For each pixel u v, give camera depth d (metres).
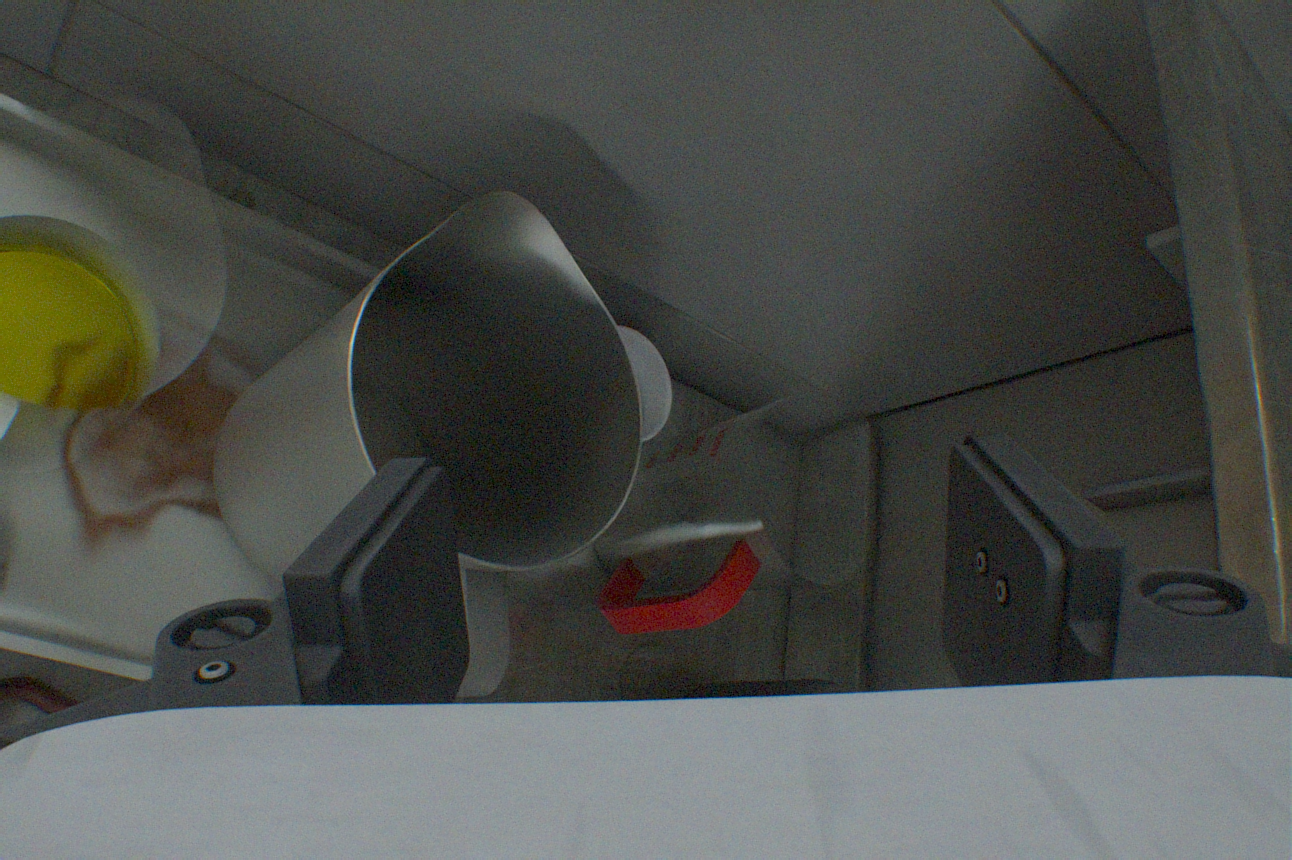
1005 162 0.463
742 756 0.050
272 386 0.412
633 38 0.421
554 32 0.423
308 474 0.371
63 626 0.408
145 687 0.086
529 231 0.405
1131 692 0.055
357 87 0.472
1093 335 0.601
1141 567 0.551
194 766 0.052
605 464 0.424
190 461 0.463
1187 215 0.265
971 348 0.640
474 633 0.358
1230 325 0.245
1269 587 0.216
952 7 0.379
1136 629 0.076
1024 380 0.662
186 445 0.463
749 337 0.668
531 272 0.417
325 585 0.091
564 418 0.452
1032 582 0.093
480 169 0.526
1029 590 0.094
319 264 0.514
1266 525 0.221
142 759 0.053
